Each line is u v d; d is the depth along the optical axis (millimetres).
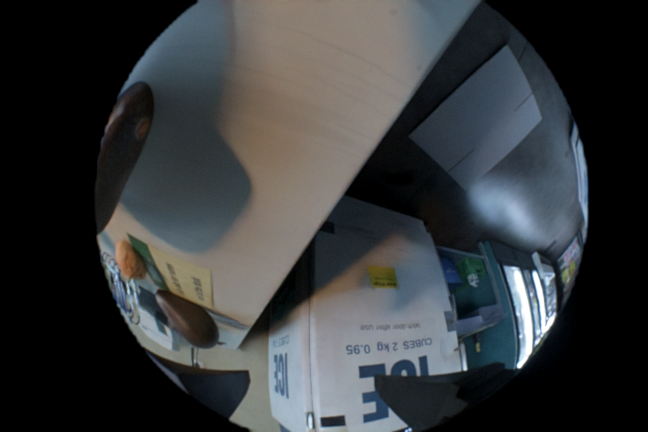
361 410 462
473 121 1022
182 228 117
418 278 1009
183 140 75
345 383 535
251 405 727
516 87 813
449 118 1019
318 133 80
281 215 112
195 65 53
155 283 204
